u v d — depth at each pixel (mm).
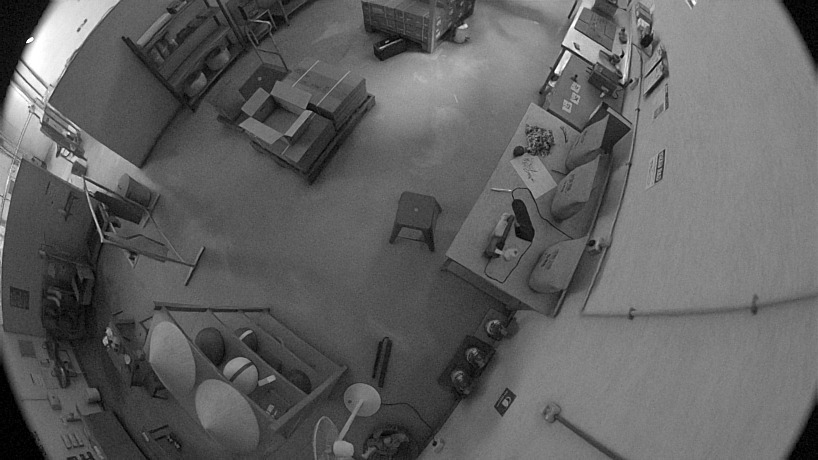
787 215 234
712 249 575
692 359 475
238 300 2446
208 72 2980
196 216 2635
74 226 2098
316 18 3322
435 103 2910
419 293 2484
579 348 1143
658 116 1269
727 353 349
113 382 2062
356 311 2446
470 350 2225
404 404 2263
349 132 2806
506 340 2155
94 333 2208
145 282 2449
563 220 1749
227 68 3142
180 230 2598
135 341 2265
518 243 1715
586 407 825
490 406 1620
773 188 305
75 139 2779
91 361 2076
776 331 196
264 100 2277
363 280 2506
